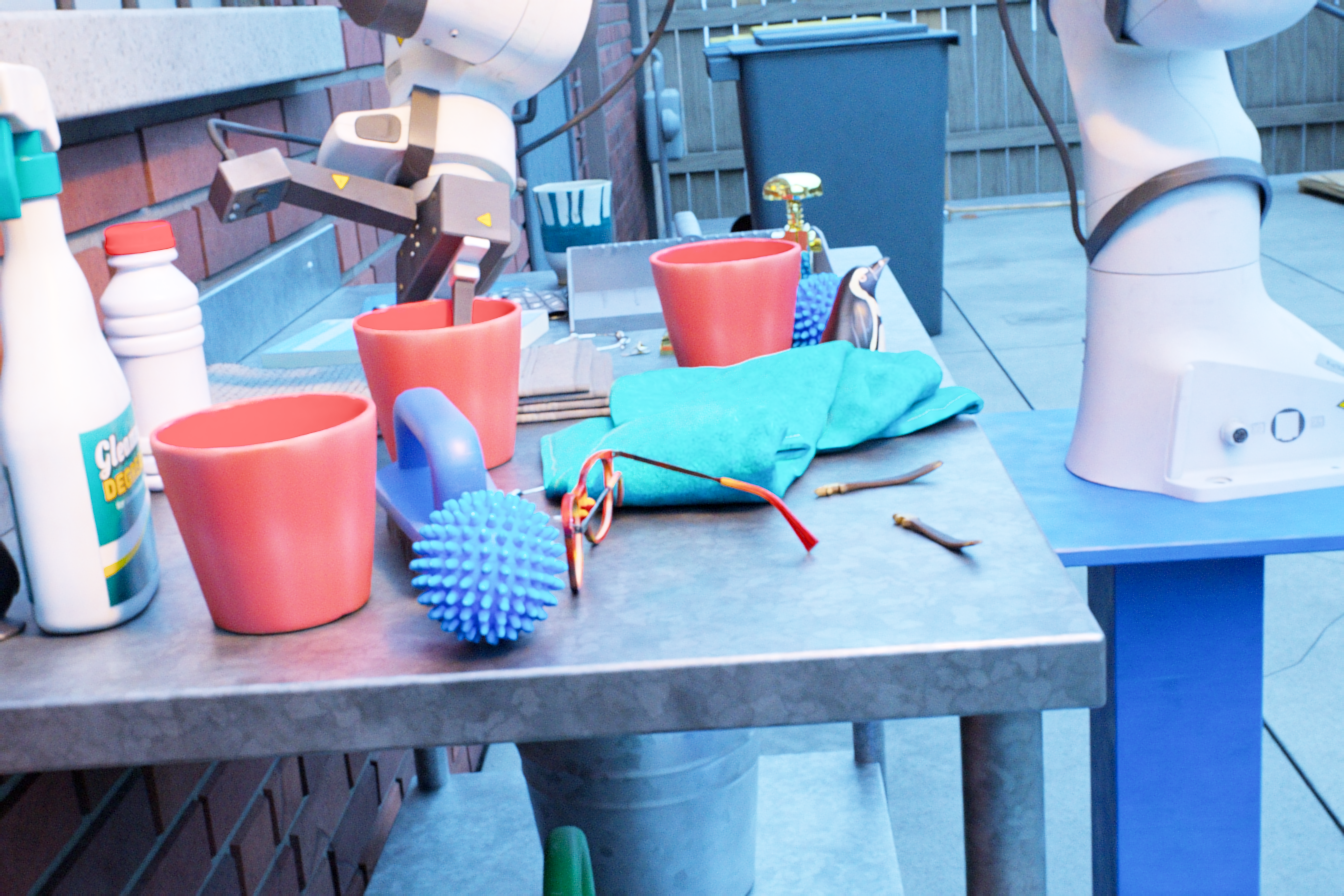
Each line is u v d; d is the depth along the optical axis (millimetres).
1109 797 1189
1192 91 1080
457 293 1070
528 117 2783
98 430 788
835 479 956
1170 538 995
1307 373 1069
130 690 729
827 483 949
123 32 1175
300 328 1597
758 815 1811
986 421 1292
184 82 1297
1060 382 4710
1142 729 1148
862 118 5230
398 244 2297
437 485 799
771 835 1765
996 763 743
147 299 1016
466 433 806
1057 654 704
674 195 8454
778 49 5139
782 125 5236
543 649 736
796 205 1323
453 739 724
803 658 709
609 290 1646
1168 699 1141
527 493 967
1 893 1003
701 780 1552
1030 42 8190
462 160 1102
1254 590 1117
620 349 1371
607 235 1708
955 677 708
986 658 705
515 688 717
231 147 1559
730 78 5216
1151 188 1041
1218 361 1060
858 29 5283
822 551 834
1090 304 1113
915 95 5208
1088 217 1100
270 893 1518
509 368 1026
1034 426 1266
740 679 712
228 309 1434
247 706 723
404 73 1132
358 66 2115
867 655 707
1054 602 741
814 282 1232
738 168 8406
